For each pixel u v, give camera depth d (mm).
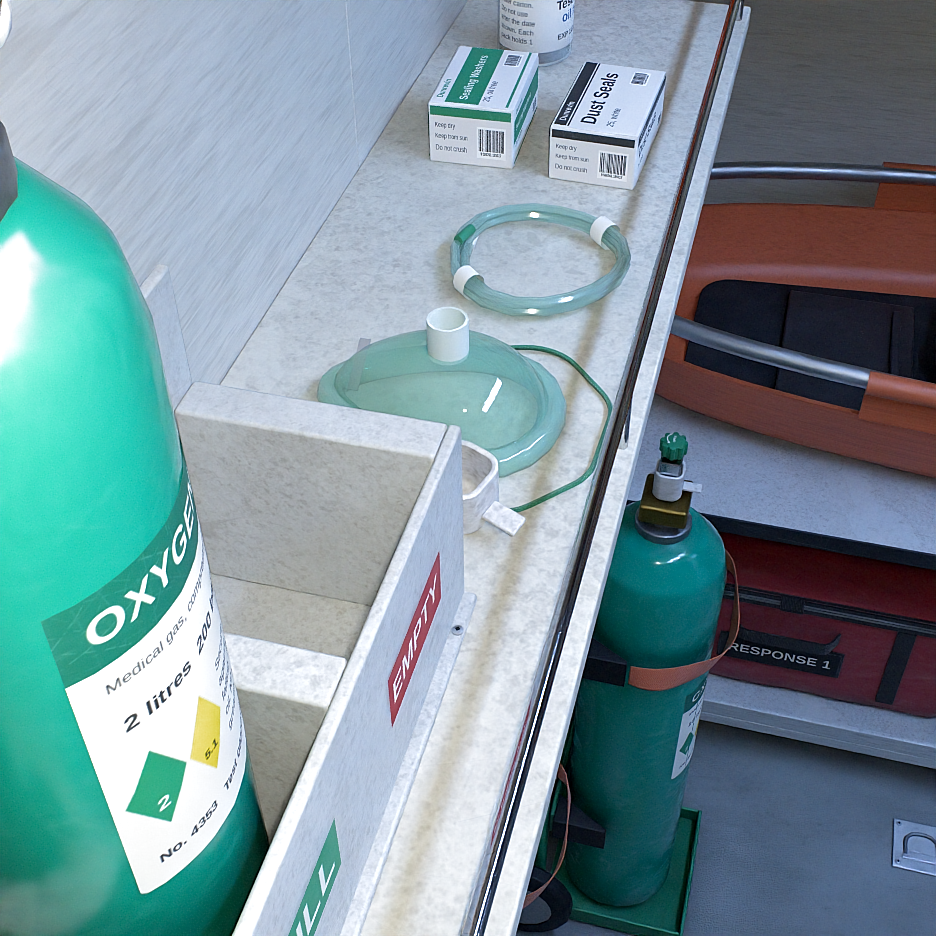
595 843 1636
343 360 745
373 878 498
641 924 1741
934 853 1848
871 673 1858
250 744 461
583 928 1775
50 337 251
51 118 520
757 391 1613
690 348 1831
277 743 456
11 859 331
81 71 536
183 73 624
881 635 1800
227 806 375
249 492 567
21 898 344
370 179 893
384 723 491
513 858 510
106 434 266
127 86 574
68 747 306
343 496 552
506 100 878
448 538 547
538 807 527
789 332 1836
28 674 286
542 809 527
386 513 552
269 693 436
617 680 1403
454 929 489
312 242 836
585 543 569
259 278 763
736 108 1985
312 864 424
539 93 983
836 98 1933
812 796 1923
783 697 1934
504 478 670
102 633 292
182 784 345
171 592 310
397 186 886
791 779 1945
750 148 2024
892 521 1617
